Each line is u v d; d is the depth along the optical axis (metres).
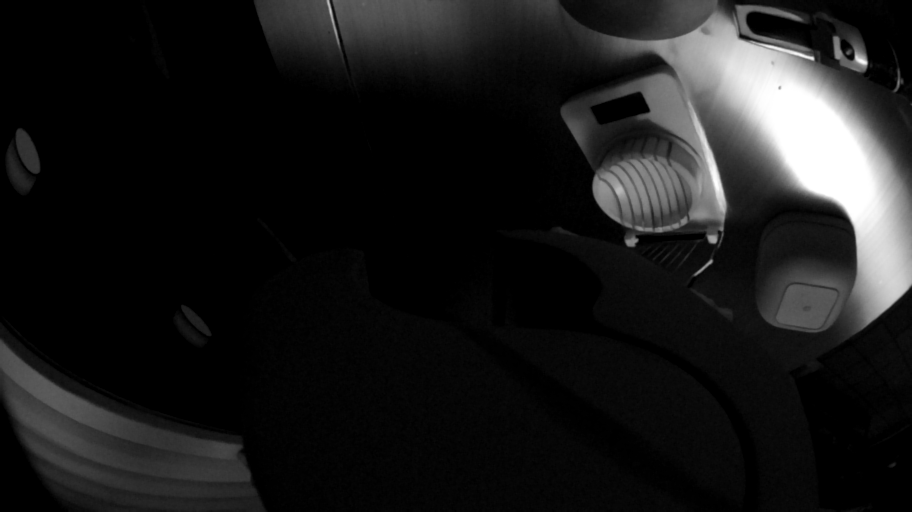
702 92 0.146
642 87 0.161
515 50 0.208
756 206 0.167
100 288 1.795
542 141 0.260
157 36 0.880
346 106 0.381
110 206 1.908
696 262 0.242
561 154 0.258
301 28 0.303
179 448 0.192
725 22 0.104
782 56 0.090
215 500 0.297
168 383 2.073
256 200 2.040
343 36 0.288
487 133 0.291
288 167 3.593
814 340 0.177
